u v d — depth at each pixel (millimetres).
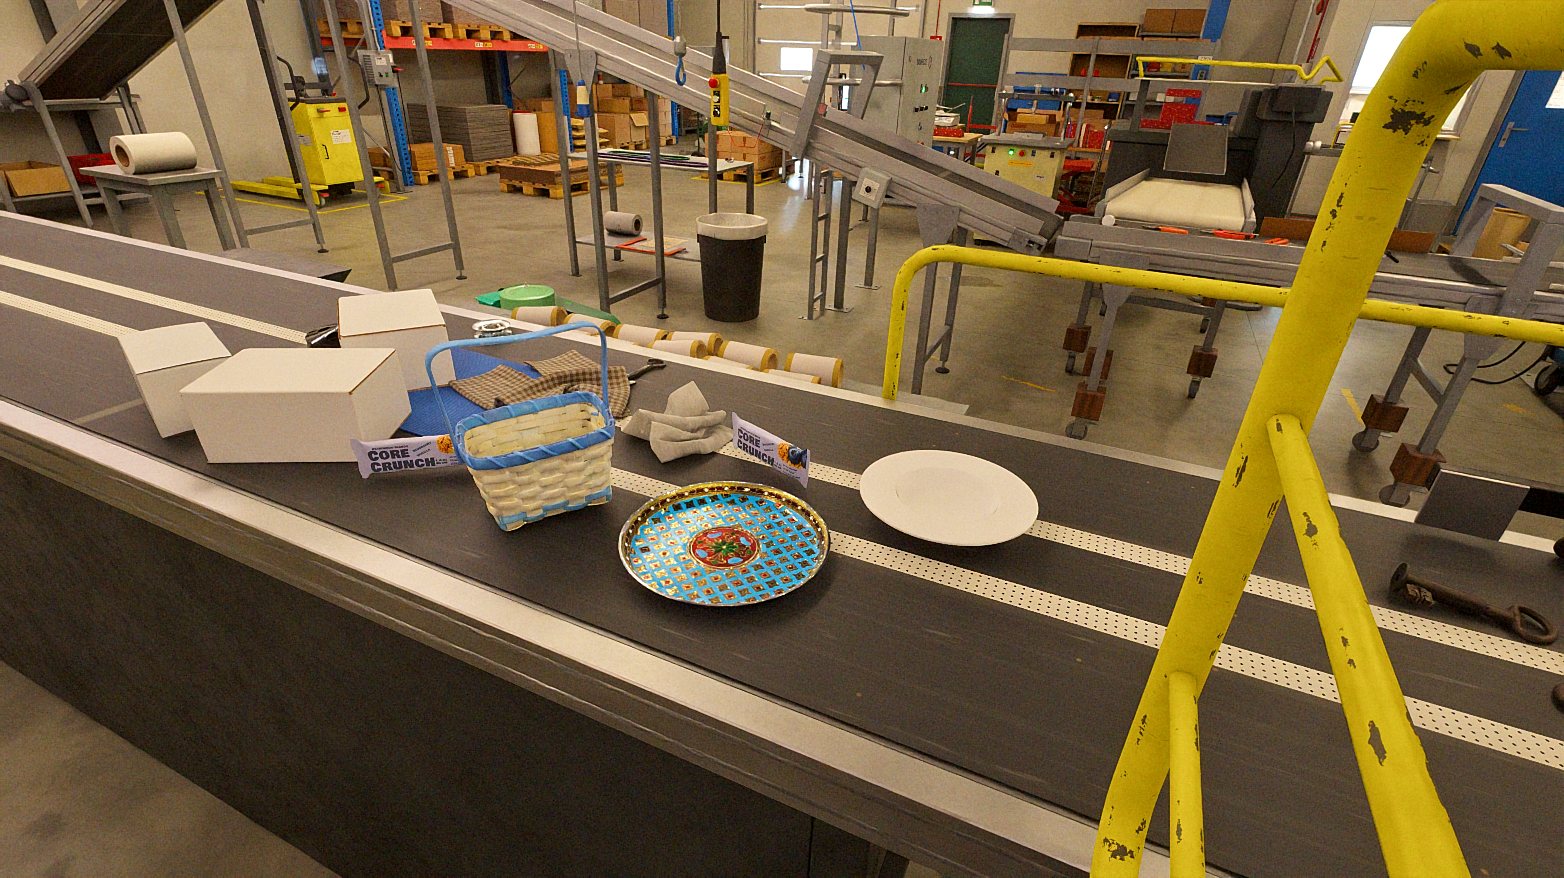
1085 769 629
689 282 5265
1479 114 7224
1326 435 3385
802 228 7002
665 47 3824
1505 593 863
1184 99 9173
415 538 890
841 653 742
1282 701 704
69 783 1627
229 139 7805
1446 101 225
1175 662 358
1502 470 3139
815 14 12746
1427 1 7052
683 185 8975
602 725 813
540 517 907
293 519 921
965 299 5111
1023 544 919
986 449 1139
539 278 5233
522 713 876
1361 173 251
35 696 1835
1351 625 182
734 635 760
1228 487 317
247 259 2003
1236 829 584
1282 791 616
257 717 1270
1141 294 5364
